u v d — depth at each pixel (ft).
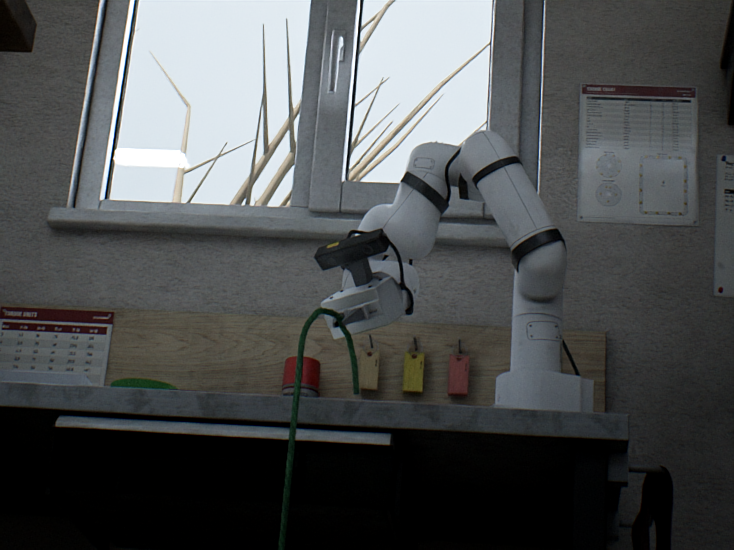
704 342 10.832
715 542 10.289
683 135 11.456
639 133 11.490
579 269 11.114
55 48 12.164
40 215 11.605
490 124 11.684
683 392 10.704
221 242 11.407
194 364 10.977
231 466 8.967
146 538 10.011
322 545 9.804
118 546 10.263
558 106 11.635
